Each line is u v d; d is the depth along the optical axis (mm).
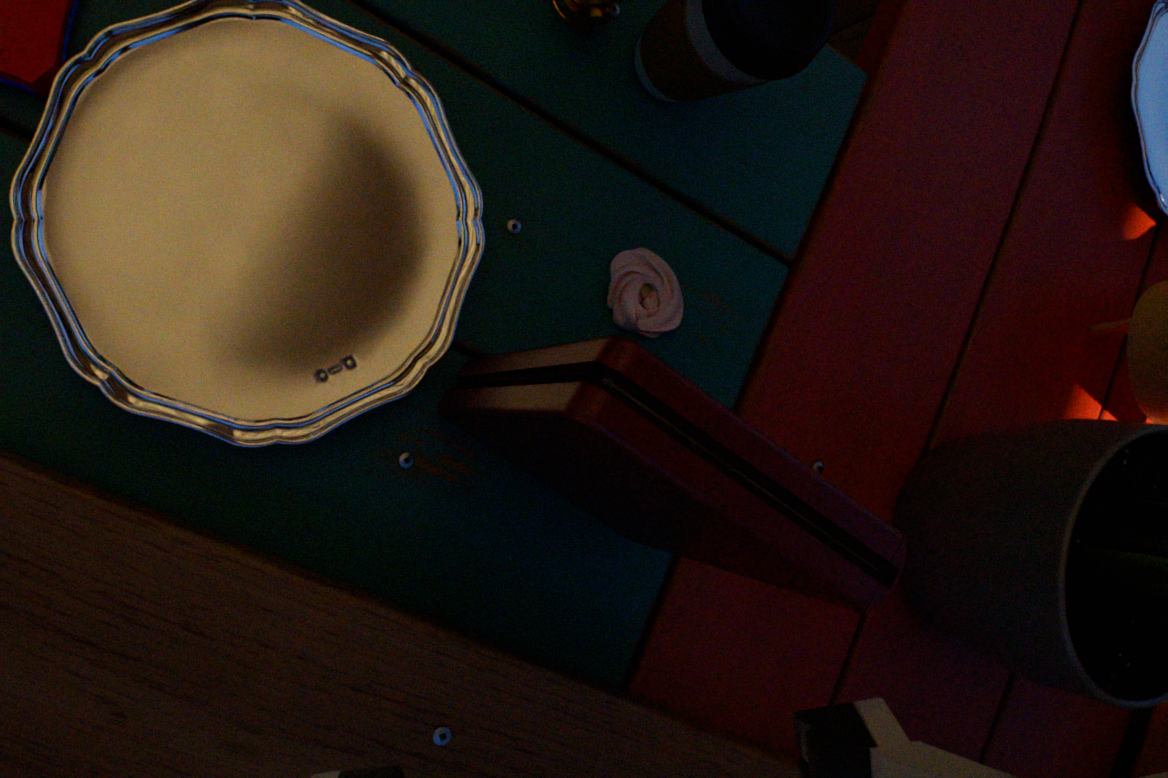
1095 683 488
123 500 416
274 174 457
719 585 563
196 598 412
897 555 350
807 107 585
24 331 433
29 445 433
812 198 586
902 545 351
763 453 334
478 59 509
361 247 471
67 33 427
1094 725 677
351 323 470
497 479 514
